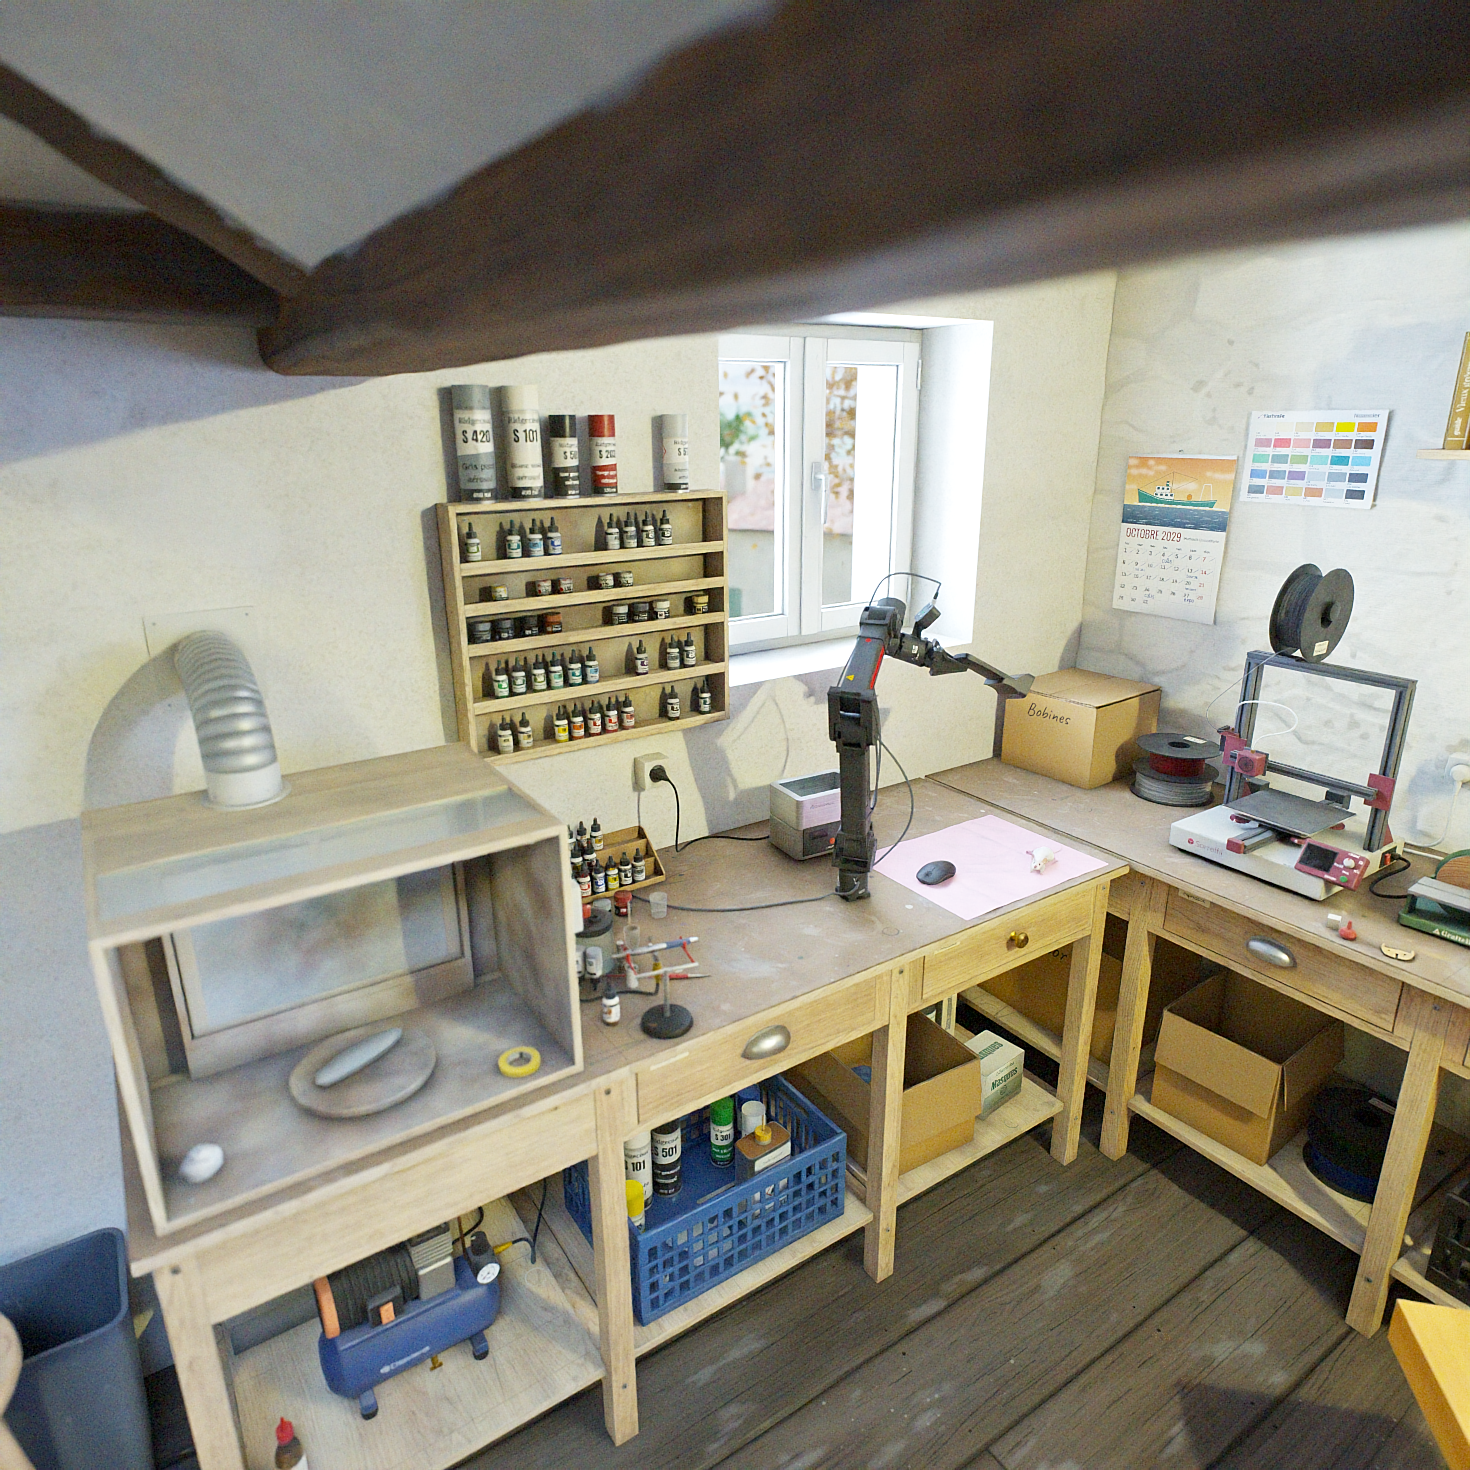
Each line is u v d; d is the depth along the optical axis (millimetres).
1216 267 2345
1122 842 2212
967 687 2644
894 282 519
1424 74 239
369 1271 1582
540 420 1807
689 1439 1725
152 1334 1835
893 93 367
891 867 2098
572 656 1919
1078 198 334
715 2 433
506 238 682
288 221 987
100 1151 1701
